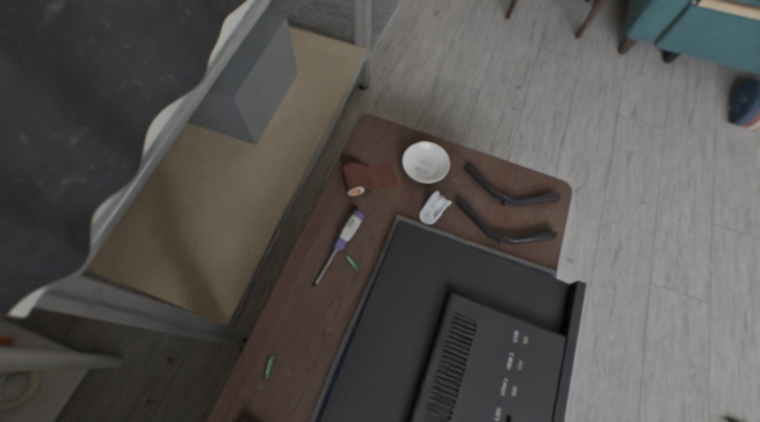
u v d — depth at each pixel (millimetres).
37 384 1016
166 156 1202
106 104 408
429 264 858
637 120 1597
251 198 1150
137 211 1123
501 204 958
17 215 336
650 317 1267
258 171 1188
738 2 1412
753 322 1271
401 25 1787
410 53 1716
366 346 784
